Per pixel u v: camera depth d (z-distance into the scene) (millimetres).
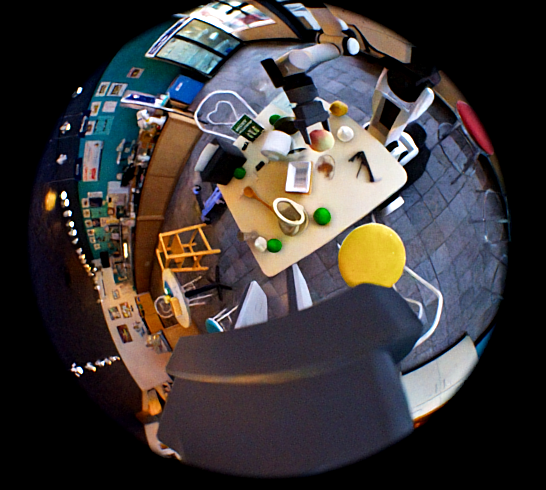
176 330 2582
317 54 172
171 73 1623
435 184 624
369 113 828
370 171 394
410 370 652
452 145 381
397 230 887
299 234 573
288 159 564
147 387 2985
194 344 53
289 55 158
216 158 591
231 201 766
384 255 619
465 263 455
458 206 492
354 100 863
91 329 1634
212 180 681
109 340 2835
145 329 5123
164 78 1646
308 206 542
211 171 626
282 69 212
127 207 3896
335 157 459
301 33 632
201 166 640
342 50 148
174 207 2921
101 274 4641
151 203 2806
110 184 3007
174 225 2969
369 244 663
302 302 67
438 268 661
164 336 2291
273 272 657
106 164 2490
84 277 2487
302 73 219
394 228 901
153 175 2274
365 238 673
